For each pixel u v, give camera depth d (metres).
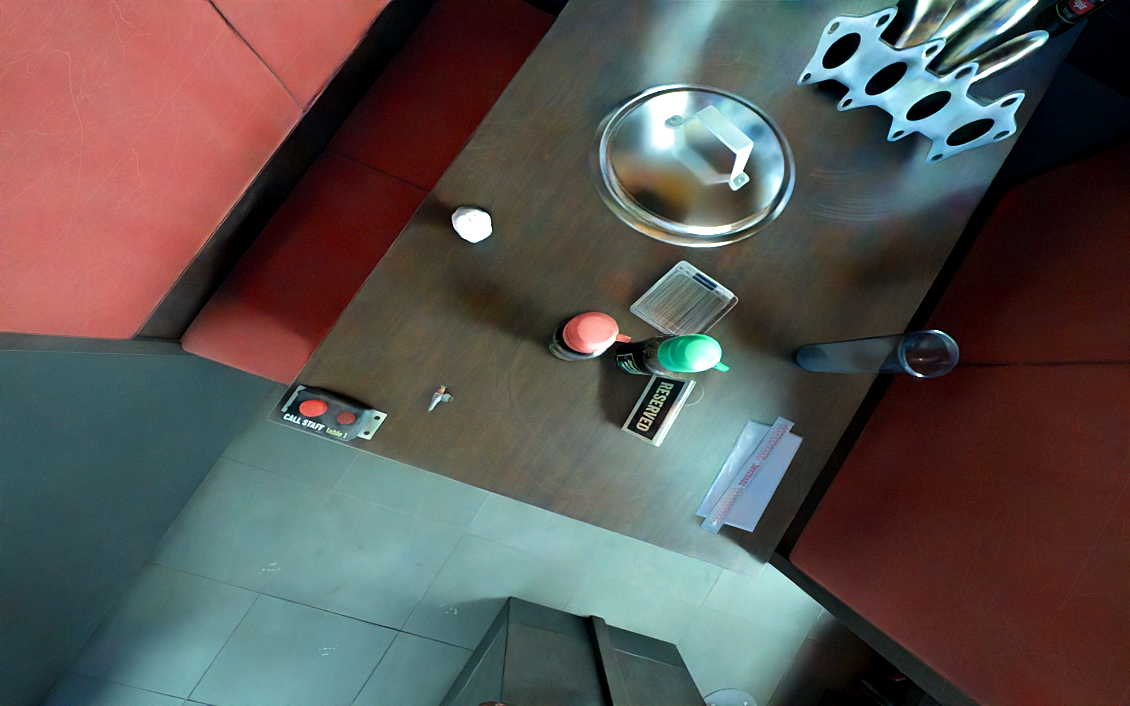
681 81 0.367
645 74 0.363
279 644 1.001
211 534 0.982
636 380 0.361
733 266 0.374
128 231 0.405
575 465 0.353
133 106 0.349
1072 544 0.347
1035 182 0.604
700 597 1.150
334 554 1.019
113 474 0.712
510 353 0.346
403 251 0.334
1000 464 0.429
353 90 0.595
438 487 1.054
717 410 0.371
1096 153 0.549
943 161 0.404
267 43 0.416
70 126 0.321
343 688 1.022
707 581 1.153
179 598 0.972
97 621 0.938
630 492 0.360
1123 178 0.492
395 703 1.038
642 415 0.342
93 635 0.947
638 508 0.361
